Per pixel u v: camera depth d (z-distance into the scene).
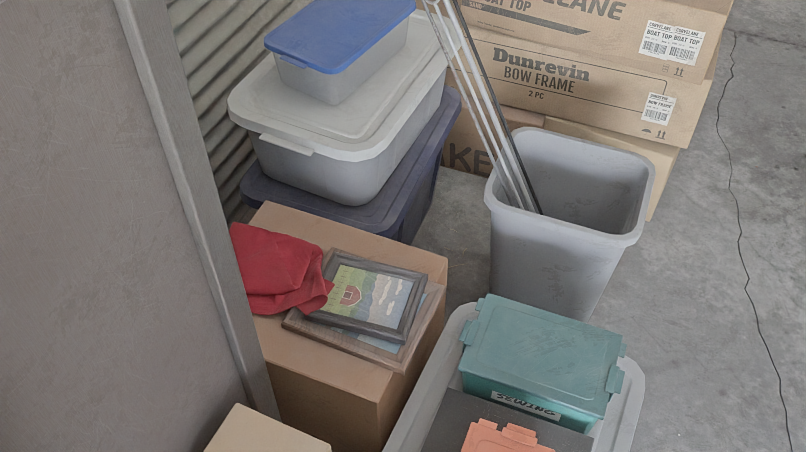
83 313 0.743
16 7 0.555
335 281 1.492
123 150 0.723
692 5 1.783
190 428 1.048
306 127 1.633
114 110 0.693
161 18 0.691
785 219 2.320
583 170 1.793
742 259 2.211
